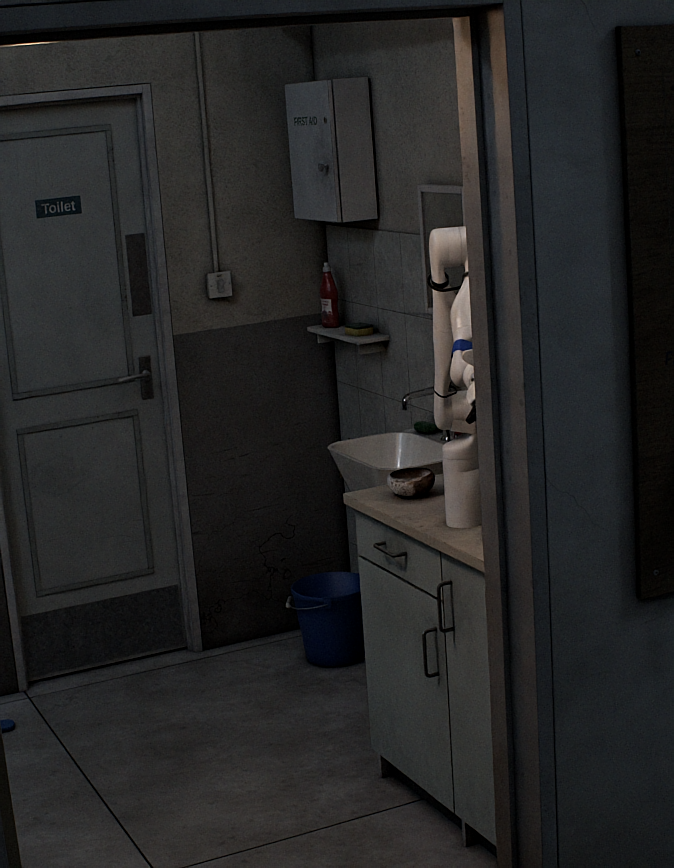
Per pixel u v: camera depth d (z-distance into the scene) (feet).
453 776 12.529
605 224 7.342
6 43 6.230
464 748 12.261
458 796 12.496
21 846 13.249
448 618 12.182
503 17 6.929
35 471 16.820
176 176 16.783
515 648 7.750
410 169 15.495
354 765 14.445
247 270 17.324
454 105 14.457
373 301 16.707
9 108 15.957
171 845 13.101
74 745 15.384
